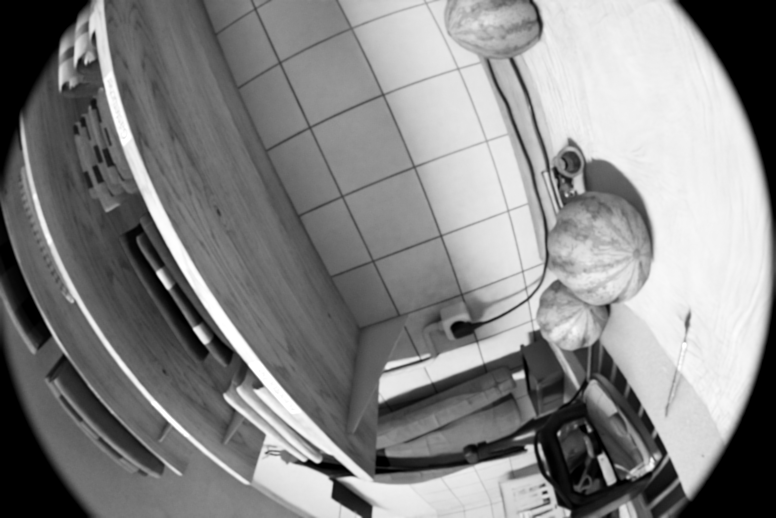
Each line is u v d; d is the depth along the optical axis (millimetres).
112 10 165
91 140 257
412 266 664
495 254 647
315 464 889
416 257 655
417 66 494
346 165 578
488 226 621
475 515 1189
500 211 606
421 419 693
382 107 530
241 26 450
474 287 682
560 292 321
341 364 560
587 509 200
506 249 641
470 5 190
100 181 286
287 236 540
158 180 266
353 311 717
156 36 269
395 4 438
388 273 673
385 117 538
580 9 138
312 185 596
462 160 567
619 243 173
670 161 133
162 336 502
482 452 513
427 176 583
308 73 502
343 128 548
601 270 184
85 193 378
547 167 406
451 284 680
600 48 148
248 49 474
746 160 58
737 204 77
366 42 475
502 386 683
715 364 110
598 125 208
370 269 670
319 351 500
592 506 200
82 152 263
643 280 175
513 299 693
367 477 468
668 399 174
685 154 114
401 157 569
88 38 191
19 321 295
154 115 269
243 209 426
